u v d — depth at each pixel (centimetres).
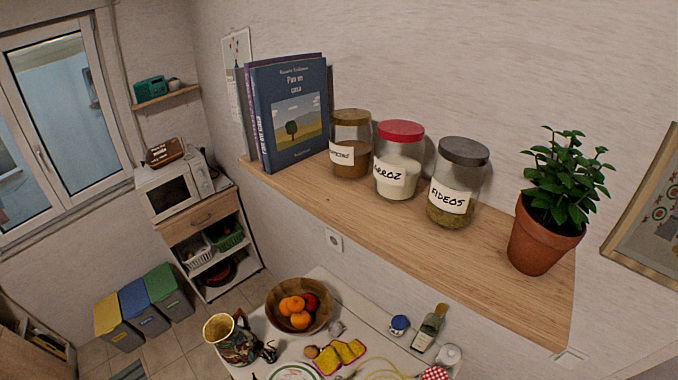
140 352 116.2
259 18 66.1
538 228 23.5
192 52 123.1
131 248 132.7
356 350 73.0
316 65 51.5
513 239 29.4
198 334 139.1
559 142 28.4
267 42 68.7
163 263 151.8
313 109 56.1
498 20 27.0
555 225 24.6
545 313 22.3
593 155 24.5
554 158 29.9
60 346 85.0
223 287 169.2
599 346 29.1
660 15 10.5
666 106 13.8
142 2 84.7
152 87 106.4
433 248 34.7
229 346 60.6
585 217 20.9
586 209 20.3
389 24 40.5
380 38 43.5
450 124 42.1
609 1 14.3
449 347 64.8
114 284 125.3
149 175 109.7
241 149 119.9
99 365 97.4
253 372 65.4
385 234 37.9
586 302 30.7
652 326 19.8
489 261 31.3
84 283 105.5
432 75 40.1
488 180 40.9
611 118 20.5
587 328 31.2
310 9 51.2
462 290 27.9
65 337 93.7
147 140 123.2
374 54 46.4
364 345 75.4
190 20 110.5
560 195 23.7
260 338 77.2
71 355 91.5
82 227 100.4
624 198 22.0
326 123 61.0
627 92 17.4
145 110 115.1
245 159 62.0
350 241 83.1
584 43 19.4
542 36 23.5
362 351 72.7
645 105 16.0
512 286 27.0
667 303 17.6
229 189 142.8
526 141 32.7
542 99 27.9
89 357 99.4
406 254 34.1
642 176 19.0
